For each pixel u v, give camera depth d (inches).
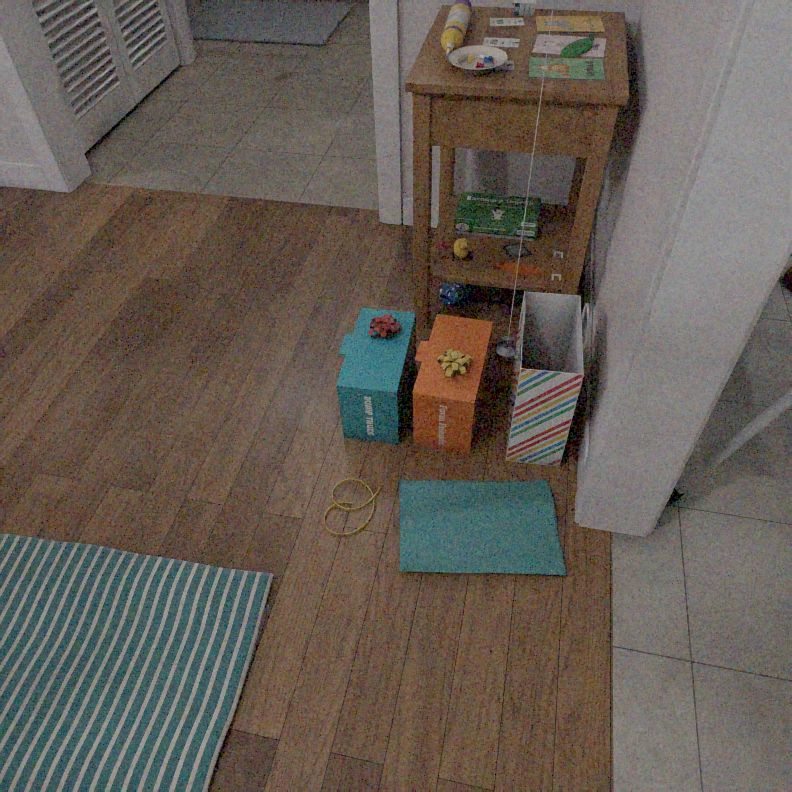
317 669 43.16
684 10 37.26
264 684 42.62
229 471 54.15
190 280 71.55
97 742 40.25
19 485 53.84
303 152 89.99
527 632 44.39
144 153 91.16
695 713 40.67
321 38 116.91
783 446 54.17
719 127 26.98
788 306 65.77
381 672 42.90
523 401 48.54
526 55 50.44
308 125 95.35
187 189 84.37
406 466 53.95
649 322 34.77
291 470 54.03
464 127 50.25
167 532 50.45
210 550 49.29
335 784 38.66
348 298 68.68
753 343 62.38
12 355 64.36
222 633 44.38
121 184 85.70
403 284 69.97
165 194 83.71
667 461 42.35
